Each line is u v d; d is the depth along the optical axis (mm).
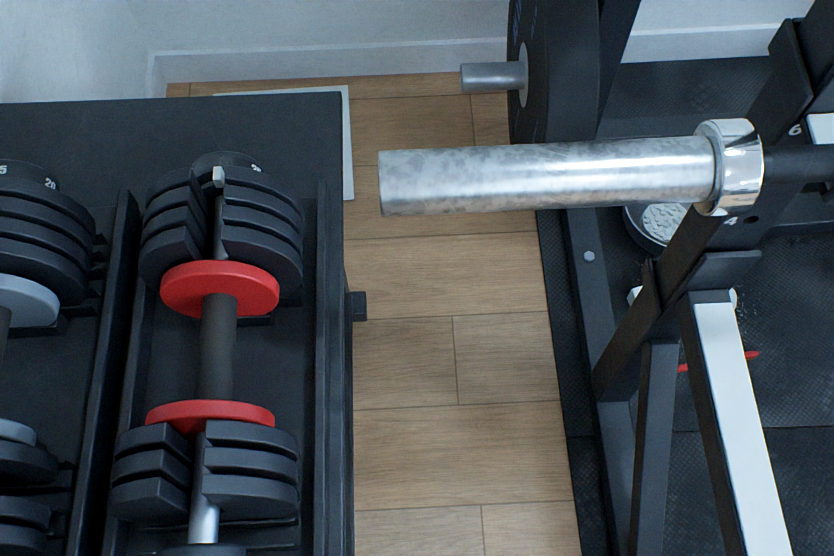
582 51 1161
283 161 919
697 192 568
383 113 1718
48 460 678
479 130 1696
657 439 1123
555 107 1184
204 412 641
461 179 557
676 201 578
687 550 1305
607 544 1310
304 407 771
